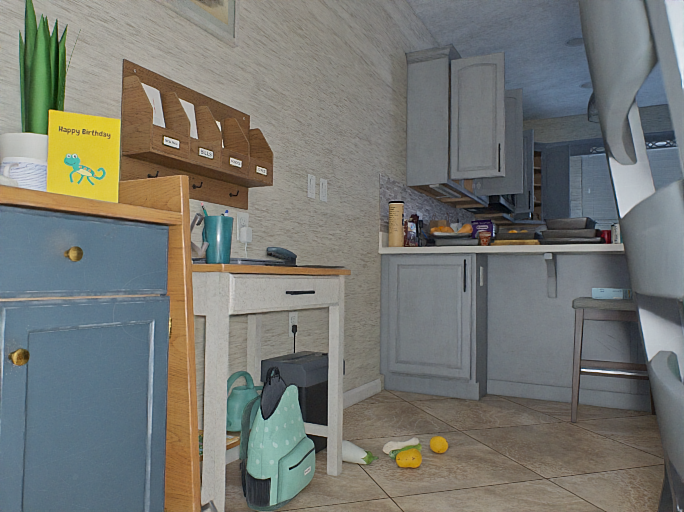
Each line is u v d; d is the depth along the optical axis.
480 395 3.141
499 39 4.392
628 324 2.950
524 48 4.556
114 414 1.037
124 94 1.585
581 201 6.302
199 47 1.896
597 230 2.759
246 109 2.136
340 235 2.859
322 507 1.630
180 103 1.690
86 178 1.041
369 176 3.203
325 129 2.719
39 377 0.903
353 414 2.745
